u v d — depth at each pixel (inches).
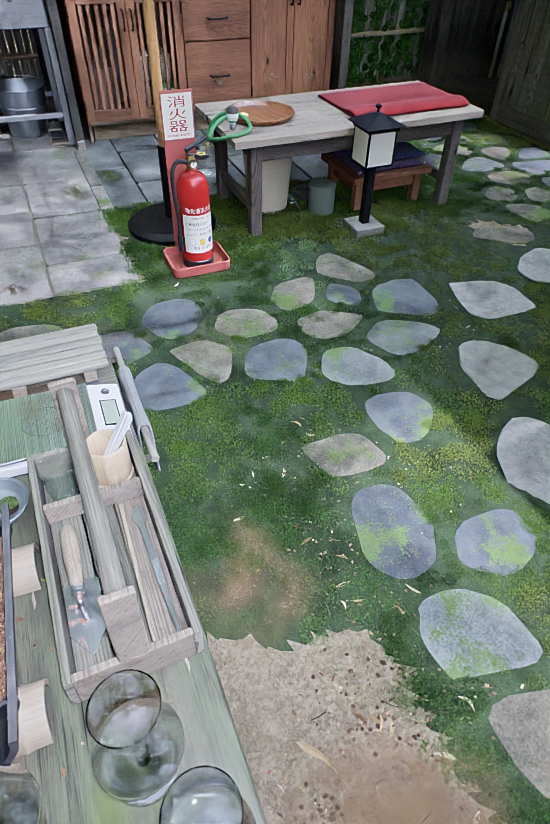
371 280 92.35
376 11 164.17
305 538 56.05
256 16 132.38
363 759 42.35
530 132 142.18
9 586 26.65
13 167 124.23
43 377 43.01
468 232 105.22
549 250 99.84
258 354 77.52
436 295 89.26
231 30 132.17
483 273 94.39
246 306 86.24
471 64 179.95
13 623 25.46
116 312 84.14
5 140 136.13
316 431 66.71
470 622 50.03
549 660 47.84
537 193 118.22
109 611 22.59
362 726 43.94
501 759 42.51
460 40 173.85
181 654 27.10
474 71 181.79
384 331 81.93
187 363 75.88
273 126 95.83
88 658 27.10
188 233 89.79
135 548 31.48
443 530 57.03
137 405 44.72
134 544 31.67
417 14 169.07
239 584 52.21
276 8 133.20
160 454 63.90
